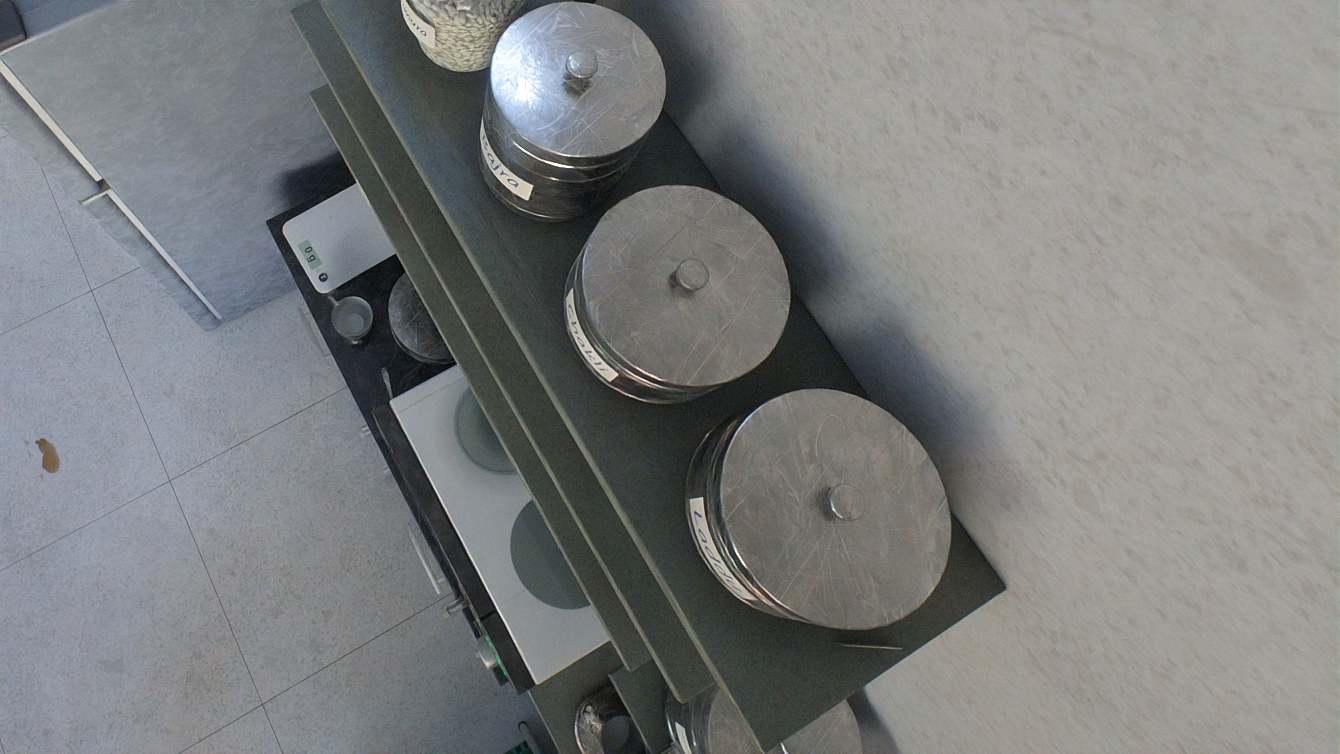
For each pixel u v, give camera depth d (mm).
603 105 749
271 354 2626
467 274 1116
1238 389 483
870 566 666
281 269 2437
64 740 2250
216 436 2537
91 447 2525
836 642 742
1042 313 586
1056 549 682
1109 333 544
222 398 2578
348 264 1825
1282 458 478
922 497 686
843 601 658
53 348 2634
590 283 753
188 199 1804
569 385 828
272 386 2591
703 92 854
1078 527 648
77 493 2478
